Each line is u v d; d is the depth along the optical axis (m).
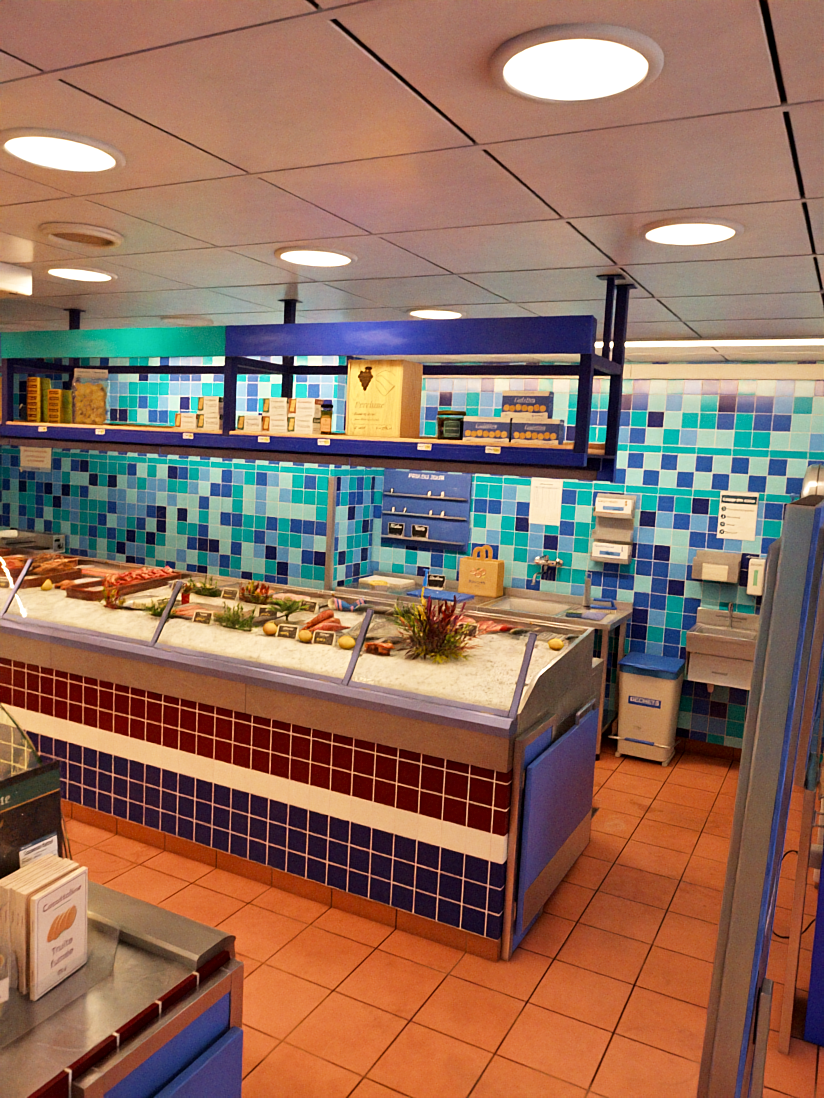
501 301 3.679
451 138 1.798
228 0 1.282
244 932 3.314
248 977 3.036
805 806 2.694
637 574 5.722
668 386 5.548
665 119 1.644
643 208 2.227
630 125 1.679
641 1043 2.793
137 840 4.015
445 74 1.496
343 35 1.372
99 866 3.766
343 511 6.238
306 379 6.129
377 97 1.607
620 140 1.764
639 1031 2.852
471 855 3.204
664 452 5.587
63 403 4.132
